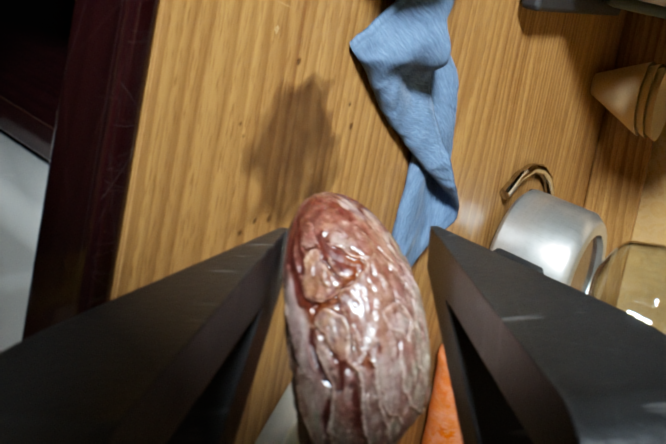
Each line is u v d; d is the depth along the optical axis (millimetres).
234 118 275
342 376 109
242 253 112
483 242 524
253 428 329
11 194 311
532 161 578
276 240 122
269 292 119
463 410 106
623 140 720
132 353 73
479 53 450
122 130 232
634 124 639
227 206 282
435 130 387
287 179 310
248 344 108
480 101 467
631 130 646
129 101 232
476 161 482
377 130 366
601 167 732
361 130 353
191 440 93
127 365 70
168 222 258
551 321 86
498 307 91
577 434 63
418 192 398
